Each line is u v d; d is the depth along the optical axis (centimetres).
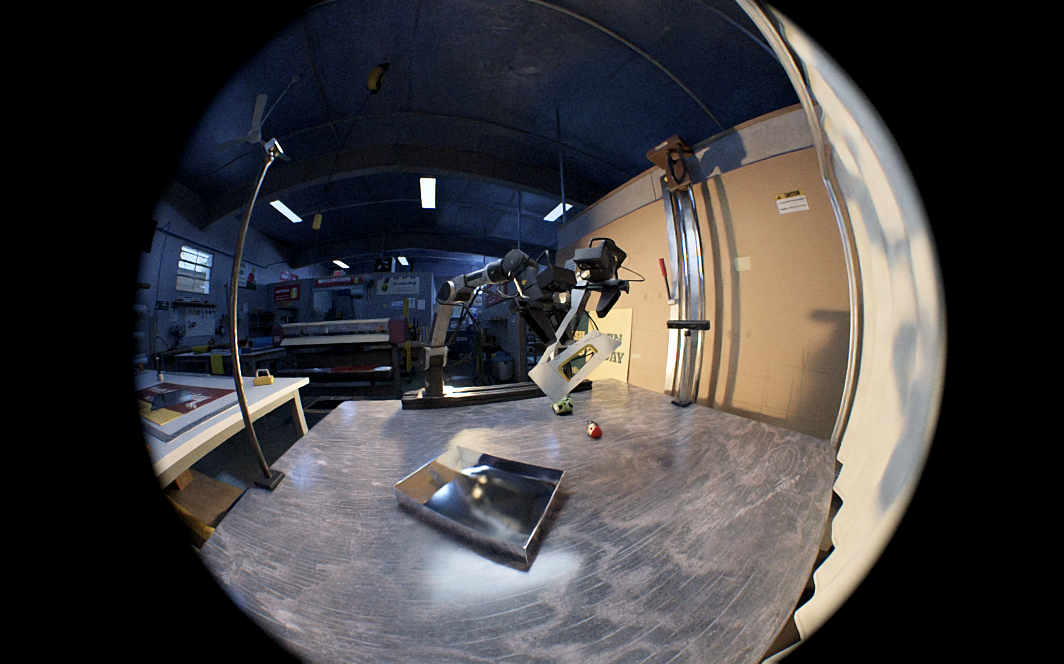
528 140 296.6
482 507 29.5
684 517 22.9
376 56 71.4
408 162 278.8
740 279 71.9
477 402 78.8
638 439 50.7
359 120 167.4
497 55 121.3
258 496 11.7
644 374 124.7
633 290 134.8
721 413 56.6
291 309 402.1
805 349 45.1
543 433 57.7
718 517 20.2
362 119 168.5
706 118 166.2
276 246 373.0
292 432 130.5
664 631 6.1
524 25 77.4
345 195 347.1
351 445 40.7
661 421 59.1
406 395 75.0
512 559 19.5
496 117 238.1
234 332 15.1
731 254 74.6
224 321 183.3
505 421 65.5
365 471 32.8
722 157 71.2
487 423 63.7
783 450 28.2
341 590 7.2
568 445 50.9
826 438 30.4
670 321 74.4
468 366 543.7
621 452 45.7
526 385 92.9
